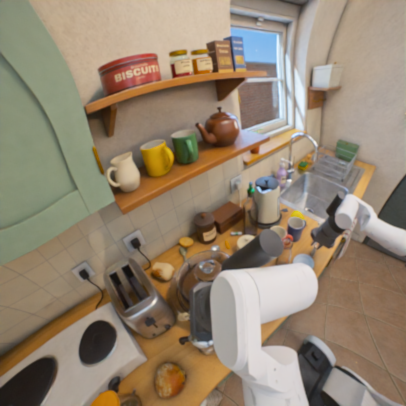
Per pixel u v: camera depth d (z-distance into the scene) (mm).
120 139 605
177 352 540
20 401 433
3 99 199
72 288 667
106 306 633
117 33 433
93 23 399
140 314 501
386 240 440
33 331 618
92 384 425
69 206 305
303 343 1116
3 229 242
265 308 162
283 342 1163
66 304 668
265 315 163
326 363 880
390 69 1042
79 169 295
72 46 392
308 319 1257
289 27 988
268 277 182
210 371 475
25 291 540
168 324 595
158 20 479
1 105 200
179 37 541
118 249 764
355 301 1258
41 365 473
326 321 1199
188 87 671
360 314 1179
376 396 494
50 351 503
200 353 531
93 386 422
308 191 1393
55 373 457
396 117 1096
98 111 511
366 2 1031
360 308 1210
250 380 139
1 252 249
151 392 443
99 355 469
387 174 1259
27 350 581
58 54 205
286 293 175
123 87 384
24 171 235
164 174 609
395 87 1053
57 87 216
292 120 1394
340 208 530
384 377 955
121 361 461
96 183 327
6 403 439
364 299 1255
